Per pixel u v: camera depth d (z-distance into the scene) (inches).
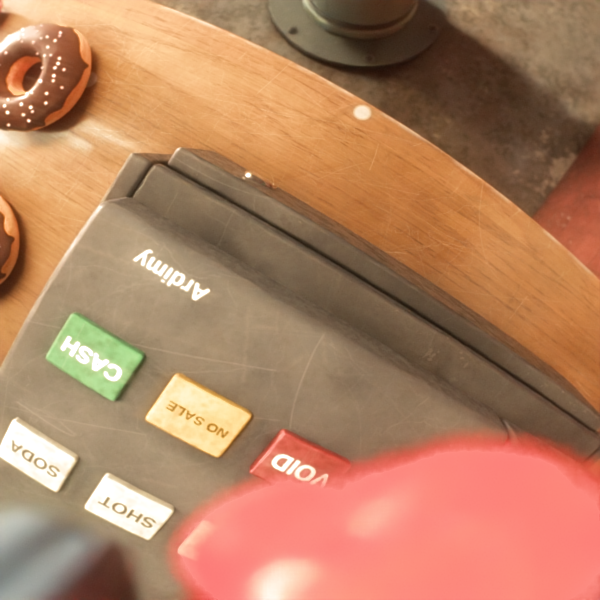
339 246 9.21
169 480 8.11
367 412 8.30
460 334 9.68
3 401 7.67
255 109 11.59
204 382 7.98
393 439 8.41
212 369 7.97
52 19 10.62
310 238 9.19
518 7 36.95
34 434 7.59
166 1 40.05
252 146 11.98
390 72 41.98
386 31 37.06
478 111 42.58
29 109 10.37
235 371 8.01
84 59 10.32
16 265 13.72
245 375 8.03
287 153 11.99
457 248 12.55
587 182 38.27
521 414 9.71
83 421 7.86
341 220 12.54
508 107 41.99
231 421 7.85
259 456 8.14
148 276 7.73
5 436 7.53
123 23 10.72
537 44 38.54
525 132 42.79
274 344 8.02
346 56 40.11
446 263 12.74
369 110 11.39
